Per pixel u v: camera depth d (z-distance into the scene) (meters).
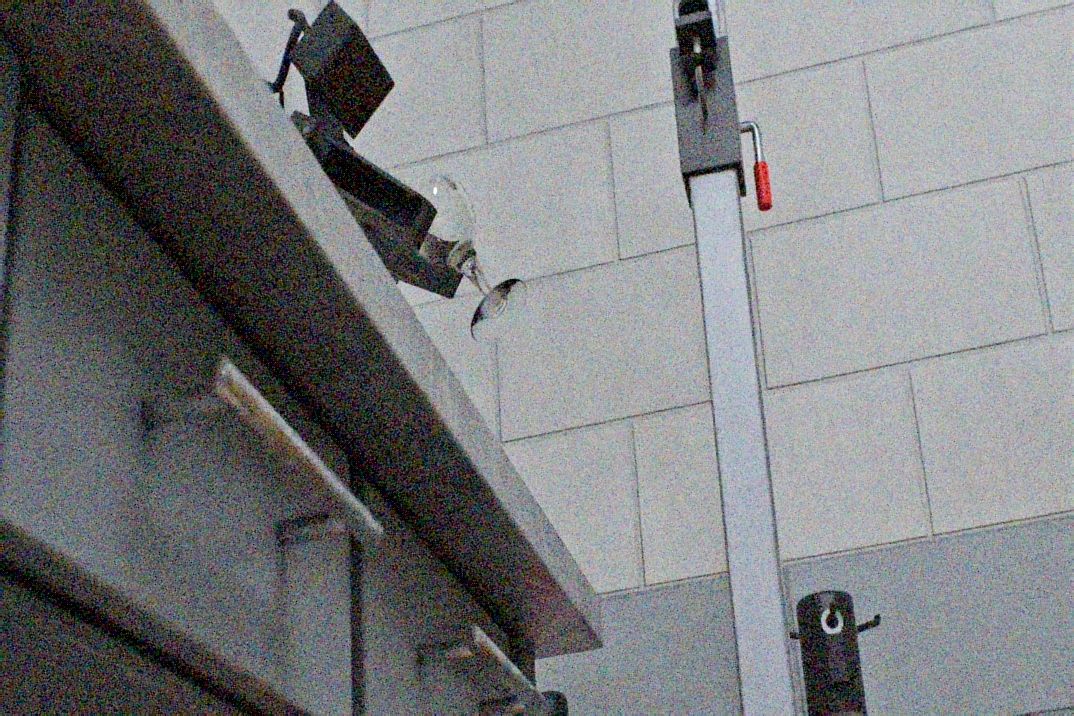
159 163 0.544
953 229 2.080
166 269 0.583
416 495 0.837
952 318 2.039
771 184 2.172
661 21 2.308
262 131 0.557
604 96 2.291
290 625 0.662
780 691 1.294
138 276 0.559
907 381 2.027
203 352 0.608
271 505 0.658
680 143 1.482
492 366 2.192
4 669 0.535
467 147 2.324
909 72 2.174
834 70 2.206
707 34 1.490
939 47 2.175
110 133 0.526
